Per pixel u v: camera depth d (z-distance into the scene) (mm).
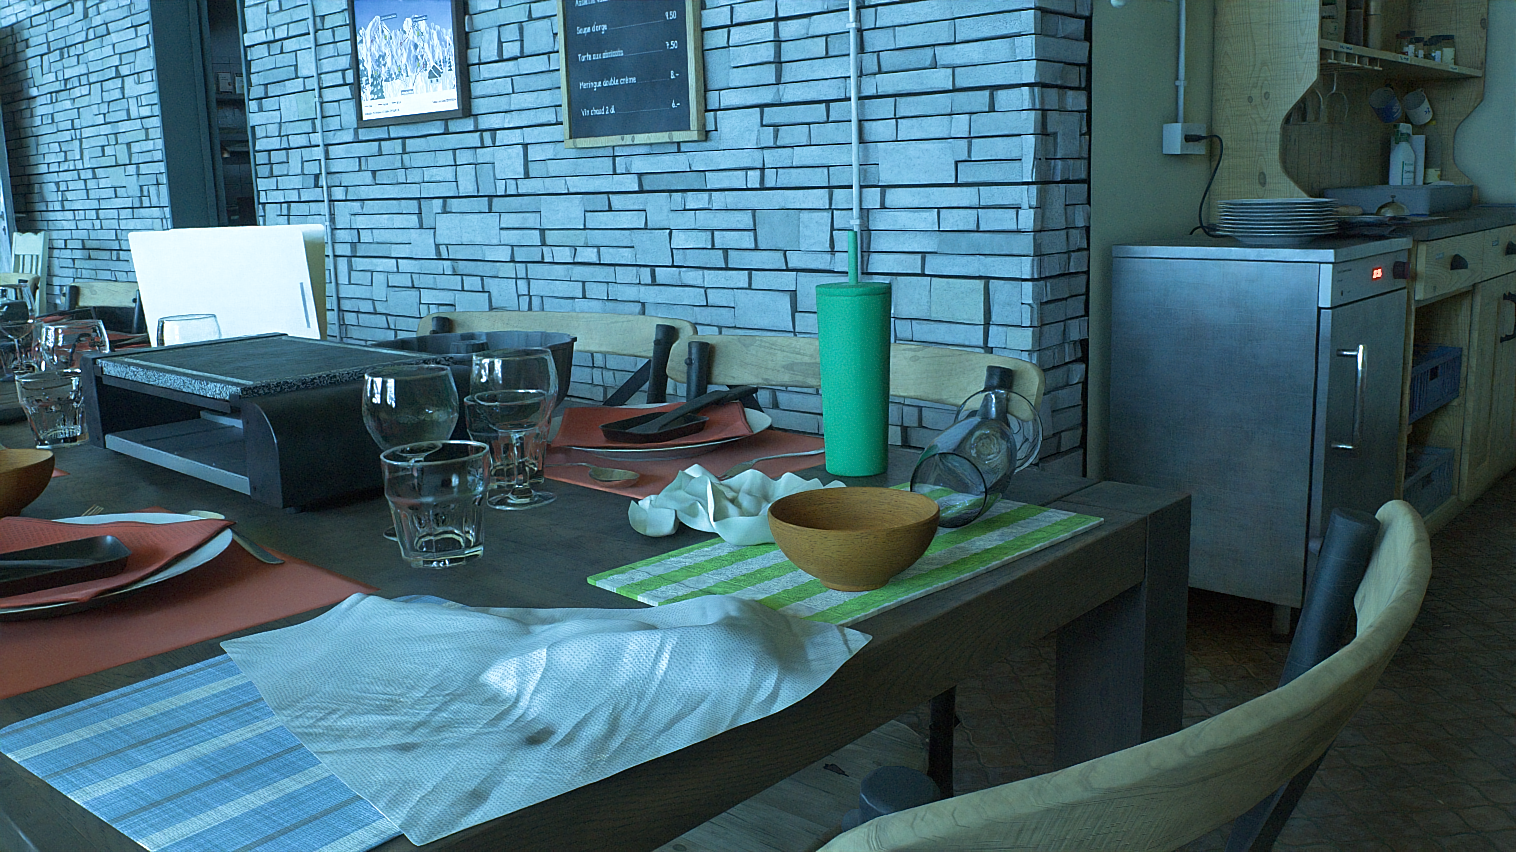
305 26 4574
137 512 1157
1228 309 2711
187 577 955
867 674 777
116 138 5978
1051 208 2736
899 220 2910
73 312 2902
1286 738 469
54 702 721
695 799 673
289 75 4702
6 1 6722
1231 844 773
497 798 593
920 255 2891
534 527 1068
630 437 1331
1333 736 534
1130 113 2935
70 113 6303
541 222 3804
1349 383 2693
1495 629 2805
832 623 808
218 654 793
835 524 928
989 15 2659
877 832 381
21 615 853
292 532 1075
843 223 3024
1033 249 2676
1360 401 2588
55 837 566
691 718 678
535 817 592
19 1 6610
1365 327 2736
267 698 714
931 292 2885
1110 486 1141
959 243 2800
